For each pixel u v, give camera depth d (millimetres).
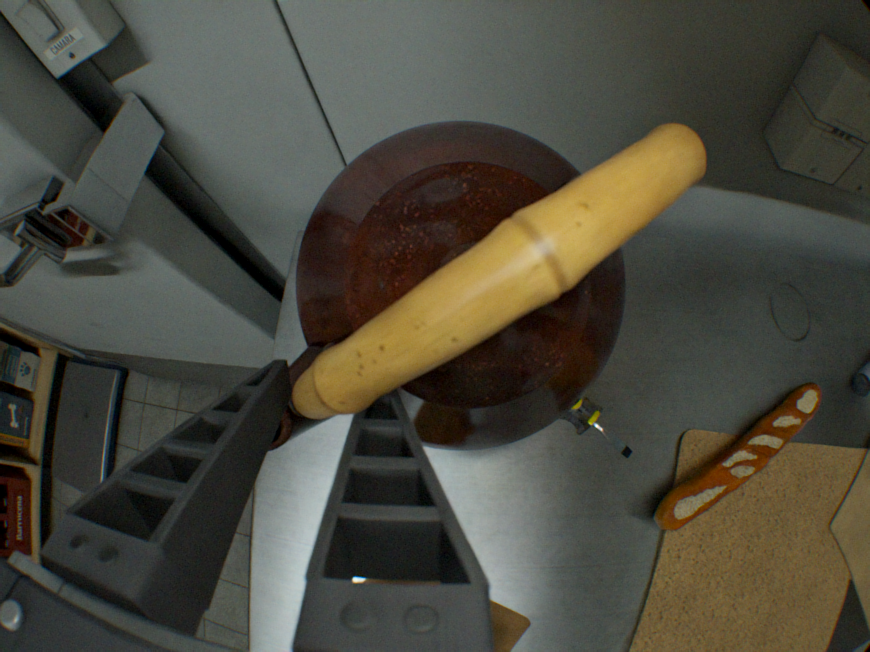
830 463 268
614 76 231
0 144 168
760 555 258
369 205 162
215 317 562
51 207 209
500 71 247
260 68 247
